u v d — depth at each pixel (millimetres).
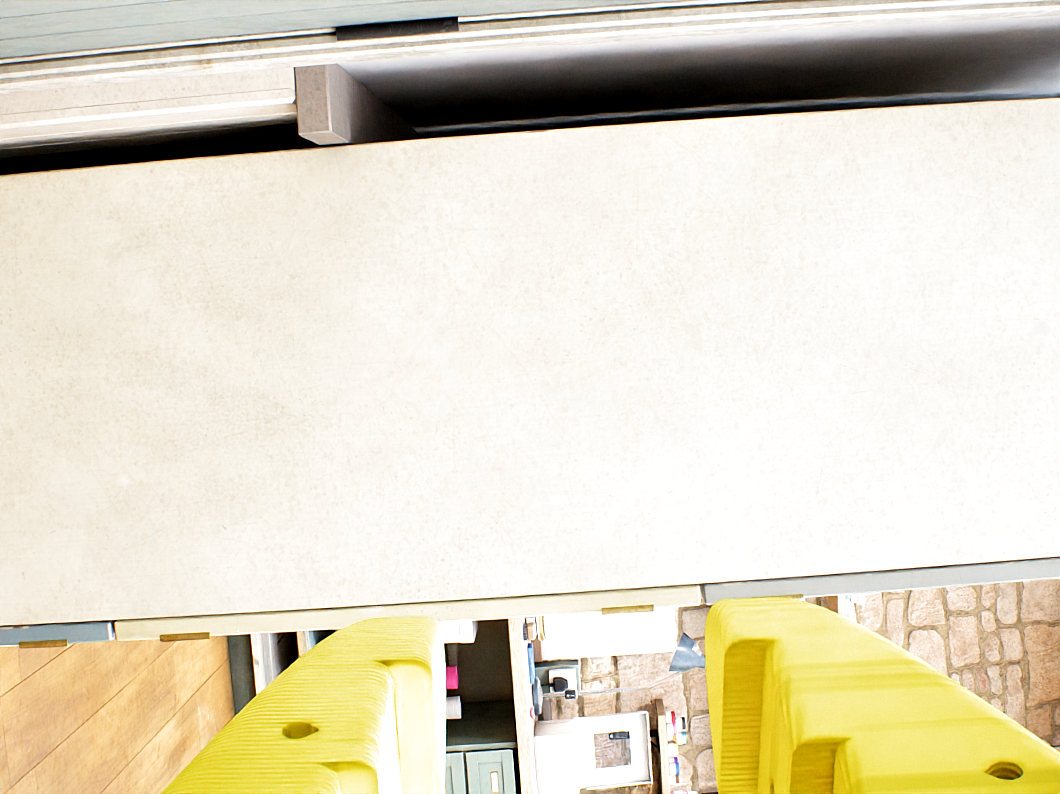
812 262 1736
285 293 1749
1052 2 1503
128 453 1764
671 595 1765
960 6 1505
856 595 5914
